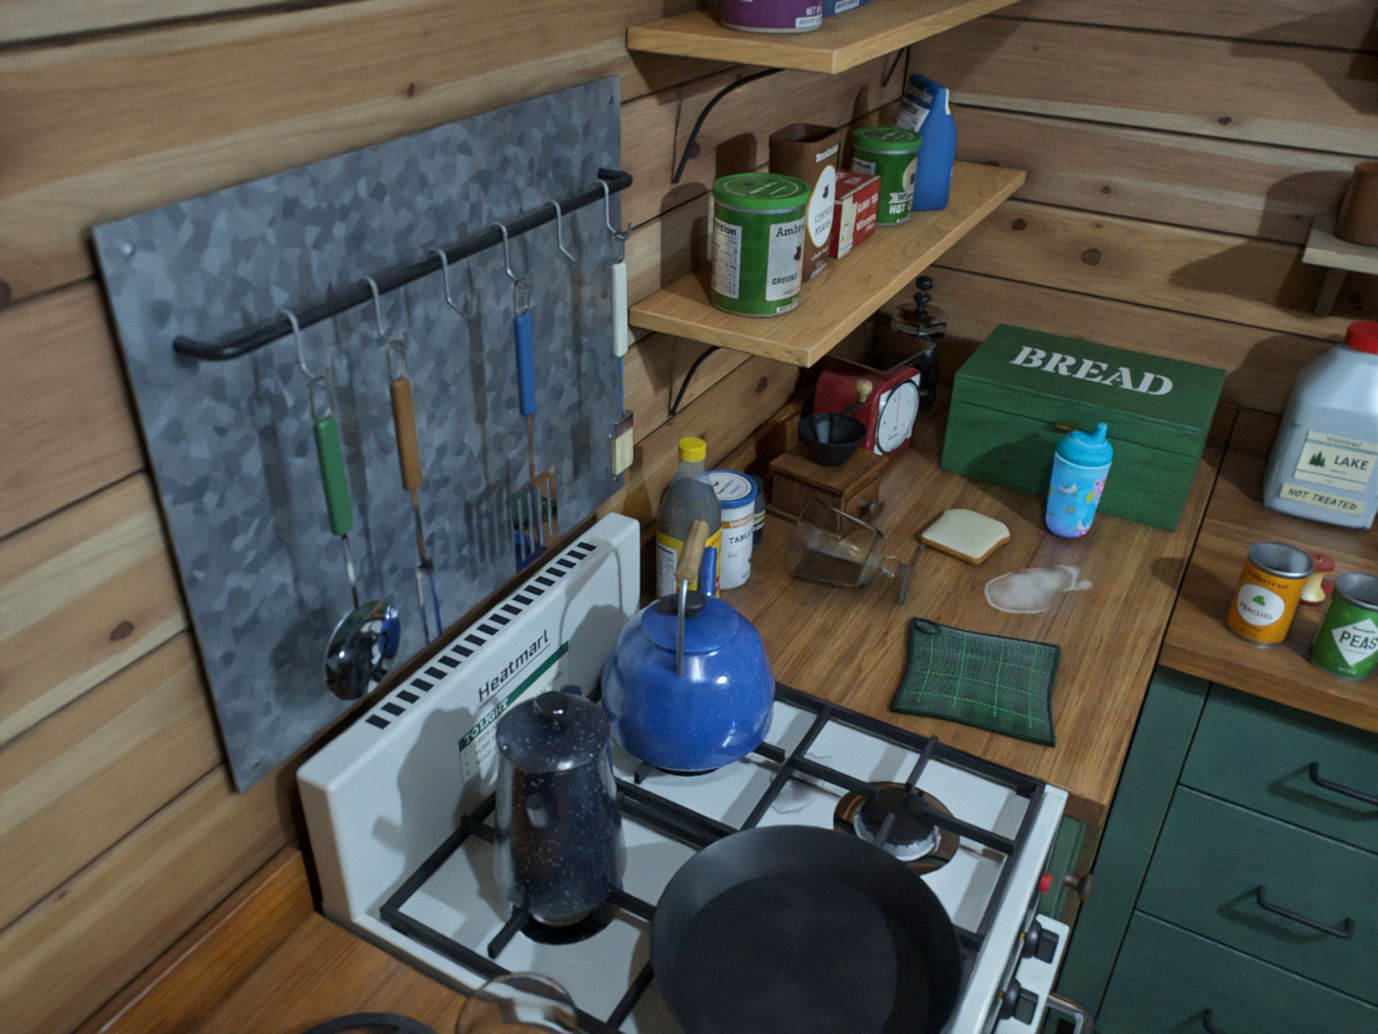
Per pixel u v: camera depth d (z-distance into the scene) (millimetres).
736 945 988
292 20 786
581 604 1258
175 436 781
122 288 714
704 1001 940
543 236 1095
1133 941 1728
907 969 971
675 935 983
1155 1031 1789
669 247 1346
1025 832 1134
